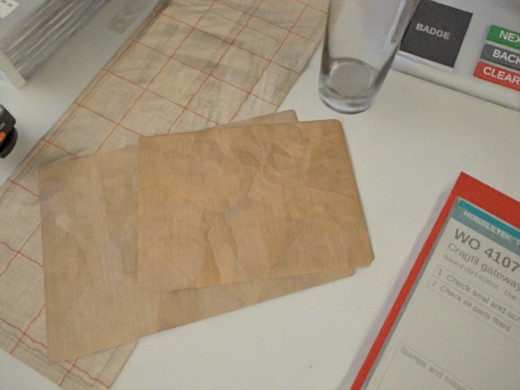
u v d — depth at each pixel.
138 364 0.313
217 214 0.364
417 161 0.394
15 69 0.408
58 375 0.308
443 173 0.389
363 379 0.307
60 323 0.323
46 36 0.423
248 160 0.388
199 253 0.348
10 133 0.379
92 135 0.399
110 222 0.360
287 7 0.478
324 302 0.336
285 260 0.347
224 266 0.344
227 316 0.330
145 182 0.376
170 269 0.341
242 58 0.444
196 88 0.425
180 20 0.465
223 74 0.434
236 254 0.349
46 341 0.318
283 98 0.422
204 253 0.348
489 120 0.416
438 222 0.363
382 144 0.402
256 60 0.443
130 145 0.395
